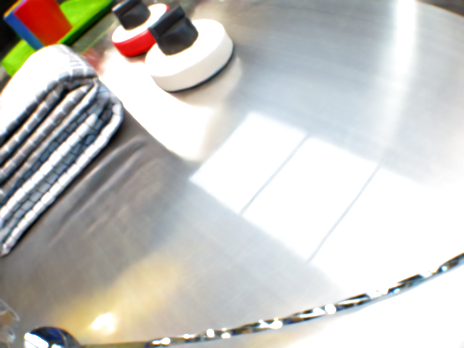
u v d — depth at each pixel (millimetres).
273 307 145
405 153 160
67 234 231
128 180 235
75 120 245
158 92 284
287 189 178
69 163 258
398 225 142
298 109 207
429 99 170
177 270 177
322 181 172
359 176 164
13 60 671
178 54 260
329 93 204
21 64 590
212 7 344
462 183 136
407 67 189
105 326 174
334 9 255
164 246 190
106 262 201
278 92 223
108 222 220
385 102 182
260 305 148
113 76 342
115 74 343
